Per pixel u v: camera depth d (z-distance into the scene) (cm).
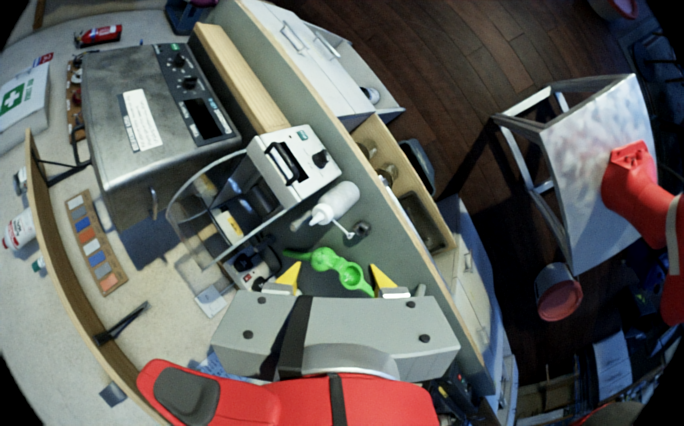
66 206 34.0
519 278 113.5
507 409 82.5
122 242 48.0
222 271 69.7
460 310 51.3
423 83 101.4
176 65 31.1
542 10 49.2
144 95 25.5
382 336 10.8
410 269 43.7
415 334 10.8
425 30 87.6
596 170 27.6
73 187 37.7
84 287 32.6
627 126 17.9
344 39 100.5
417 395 5.9
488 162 101.4
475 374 47.6
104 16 47.6
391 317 12.3
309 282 61.7
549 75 65.2
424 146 115.7
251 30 37.3
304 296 13.8
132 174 21.6
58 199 32.0
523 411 110.6
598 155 26.2
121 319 38.3
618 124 19.8
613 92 17.8
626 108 16.5
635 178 15.9
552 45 56.4
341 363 7.7
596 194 29.1
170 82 29.7
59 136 33.8
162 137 26.5
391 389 5.8
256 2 47.0
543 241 97.8
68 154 37.2
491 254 118.9
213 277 67.0
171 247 60.4
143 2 66.7
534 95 66.4
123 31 60.2
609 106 20.1
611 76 20.0
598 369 55.9
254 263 65.6
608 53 34.0
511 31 65.8
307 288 63.6
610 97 19.0
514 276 115.0
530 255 105.1
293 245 57.9
